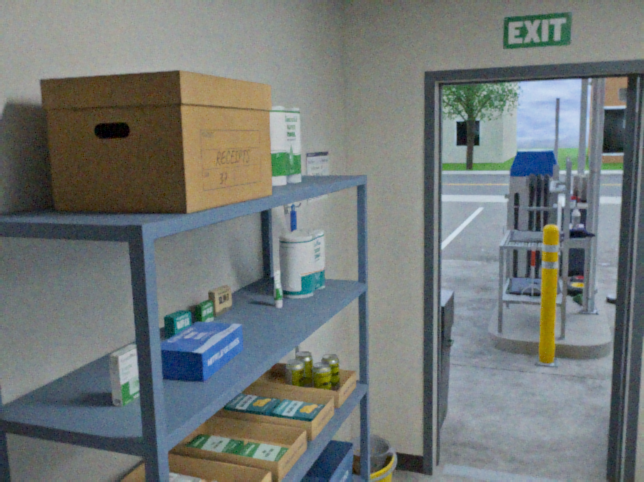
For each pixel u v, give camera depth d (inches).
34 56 52.19
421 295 128.91
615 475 129.30
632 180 120.42
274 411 78.47
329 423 79.48
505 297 213.10
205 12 76.89
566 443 146.55
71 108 48.63
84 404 49.97
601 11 109.90
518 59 115.65
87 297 59.14
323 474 94.63
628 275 119.89
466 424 157.26
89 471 60.23
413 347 131.26
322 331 120.11
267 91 58.22
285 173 72.68
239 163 53.93
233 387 53.10
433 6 119.20
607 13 109.63
